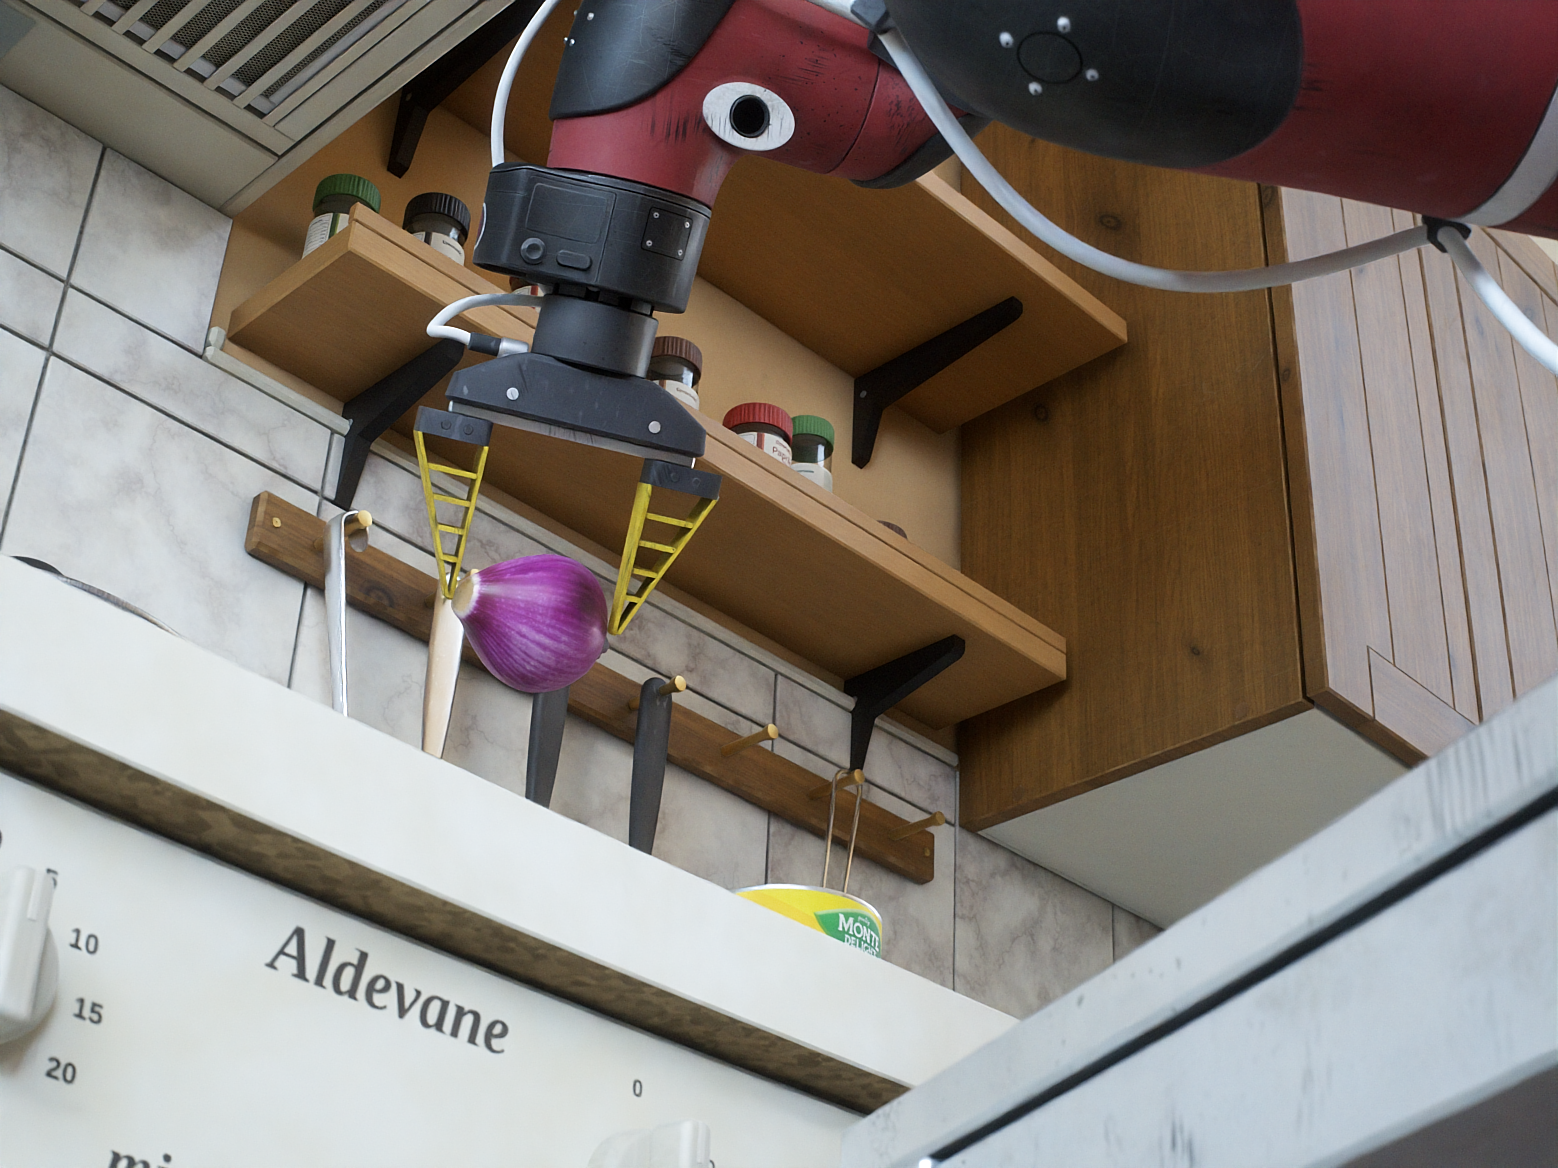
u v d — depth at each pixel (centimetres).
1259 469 171.6
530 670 111.9
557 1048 64.9
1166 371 182.9
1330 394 175.6
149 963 56.0
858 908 94.0
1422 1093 32.4
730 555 162.0
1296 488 168.4
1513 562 192.0
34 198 133.9
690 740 158.1
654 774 150.4
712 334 179.1
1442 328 197.9
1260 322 177.6
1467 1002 32.0
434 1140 60.6
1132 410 184.0
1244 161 60.1
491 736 146.9
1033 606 183.1
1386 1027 33.6
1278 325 176.3
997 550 188.8
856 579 163.9
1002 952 178.1
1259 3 55.5
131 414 134.2
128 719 55.0
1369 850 34.9
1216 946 38.2
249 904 58.9
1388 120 58.1
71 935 54.6
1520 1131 32.6
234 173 141.7
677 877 67.1
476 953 63.8
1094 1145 40.5
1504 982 31.4
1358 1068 34.0
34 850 54.7
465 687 146.7
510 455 152.6
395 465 149.1
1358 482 174.5
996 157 210.1
